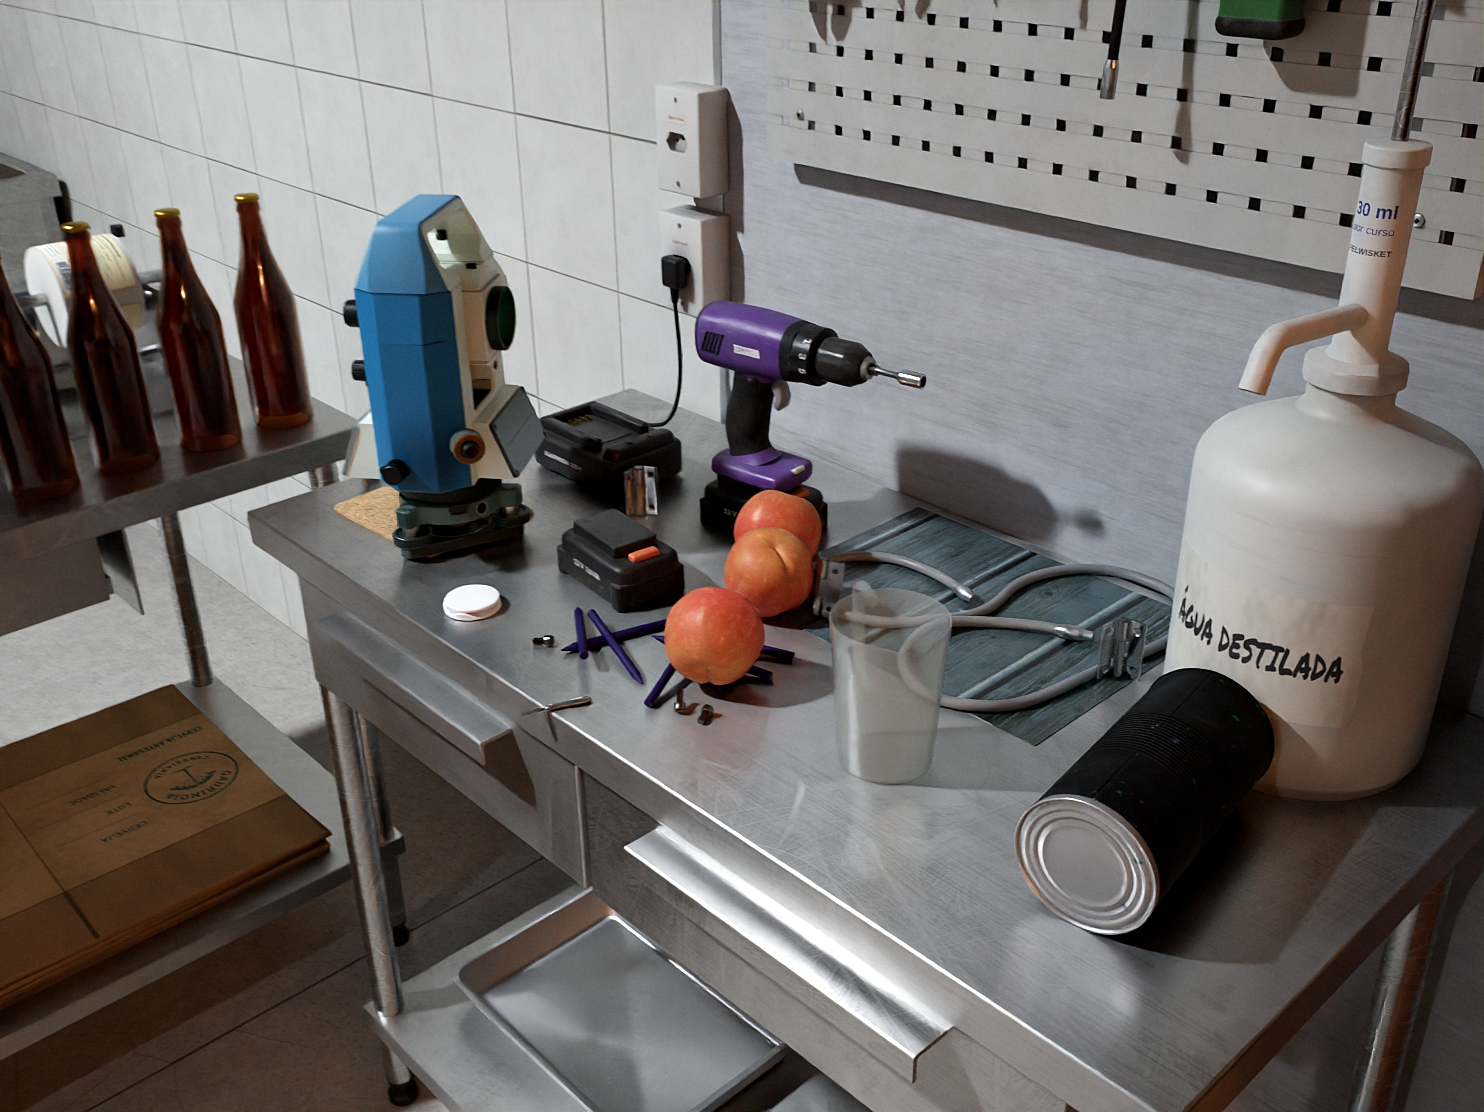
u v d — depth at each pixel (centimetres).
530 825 131.6
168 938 194.2
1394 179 94.1
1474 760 111.8
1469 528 99.3
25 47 312.7
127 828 209.3
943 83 133.3
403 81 206.6
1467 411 111.0
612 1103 173.0
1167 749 96.5
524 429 144.9
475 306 134.5
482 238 140.8
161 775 220.9
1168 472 132.7
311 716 278.5
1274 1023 88.0
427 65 200.8
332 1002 210.6
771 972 102.9
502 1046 181.5
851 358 133.8
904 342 151.6
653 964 193.9
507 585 139.3
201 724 233.4
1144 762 95.0
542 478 162.1
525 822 132.2
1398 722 104.4
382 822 210.5
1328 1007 139.0
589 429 163.4
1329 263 111.9
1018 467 145.6
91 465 172.0
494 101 191.8
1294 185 112.0
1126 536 138.5
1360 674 101.6
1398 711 103.9
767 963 102.9
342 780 169.4
